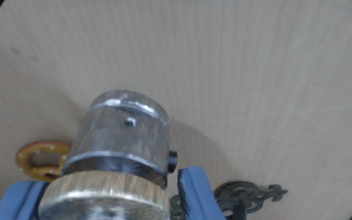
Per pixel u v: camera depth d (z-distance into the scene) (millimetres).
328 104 130
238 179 184
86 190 59
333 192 231
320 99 126
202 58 98
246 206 217
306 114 135
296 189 213
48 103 105
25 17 76
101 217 65
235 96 117
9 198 66
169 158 96
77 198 58
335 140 159
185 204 84
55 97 103
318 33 96
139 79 102
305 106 129
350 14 91
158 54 94
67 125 117
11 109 104
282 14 88
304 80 114
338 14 90
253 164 170
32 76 93
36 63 89
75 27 81
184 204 86
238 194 195
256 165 171
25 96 100
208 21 86
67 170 73
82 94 104
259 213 248
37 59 88
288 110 130
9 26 77
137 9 80
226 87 112
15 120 109
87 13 78
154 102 96
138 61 95
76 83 99
